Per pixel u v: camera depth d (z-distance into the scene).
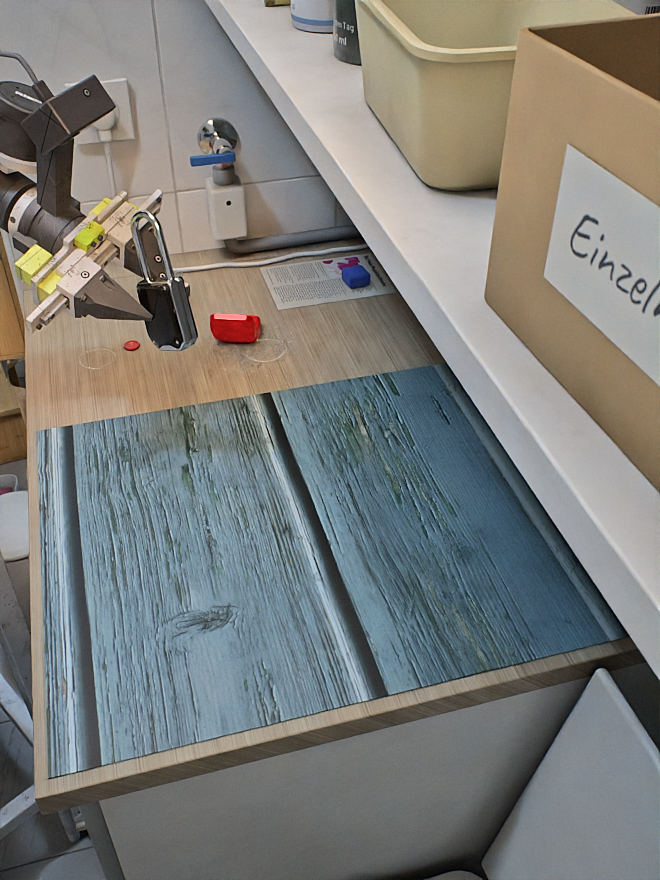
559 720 0.843
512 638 0.800
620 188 0.267
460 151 0.439
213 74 1.221
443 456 0.995
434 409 1.062
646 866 0.709
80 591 0.844
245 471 0.976
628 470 0.292
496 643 0.795
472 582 0.851
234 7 0.748
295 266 1.337
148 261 0.858
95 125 1.187
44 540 0.896
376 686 0.761
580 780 0.789
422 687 0.761
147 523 0.914
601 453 0.298
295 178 1.352
